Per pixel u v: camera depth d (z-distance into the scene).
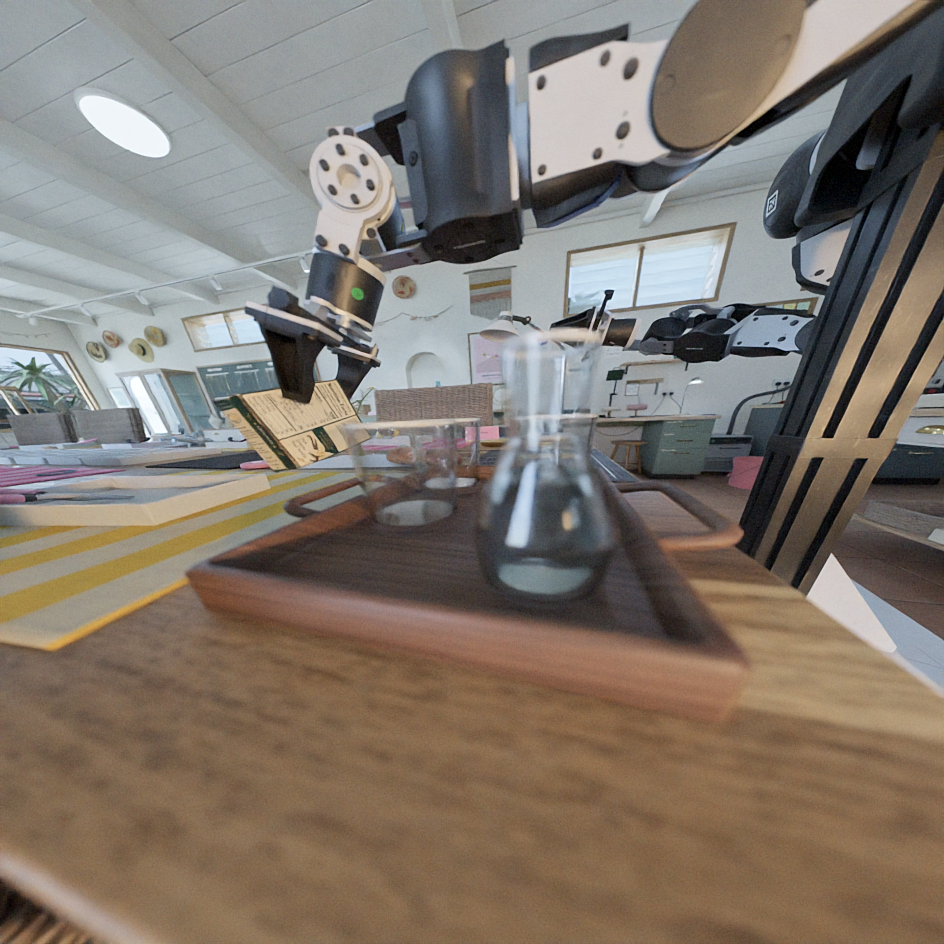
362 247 0.216
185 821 0.057
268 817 0.057
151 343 3.909
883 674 0.082
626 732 0.069
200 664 0.094
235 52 1.238
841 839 0.051
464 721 0.073
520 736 0.069
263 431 0.225
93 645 0.104
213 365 3.857
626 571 0.126
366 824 0.055
